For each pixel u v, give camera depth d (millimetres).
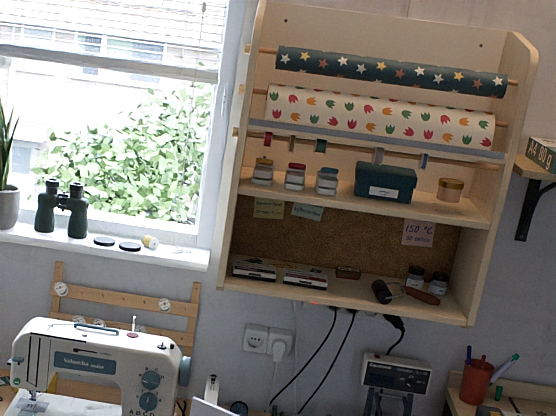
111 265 2443
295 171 2143
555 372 2373
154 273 2434
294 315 2419
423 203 2135
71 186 2370
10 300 2513
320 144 2045
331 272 2320
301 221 2324
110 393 2495
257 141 2276
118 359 2067
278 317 2426
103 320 2469
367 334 2408
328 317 2408
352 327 2408
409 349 2406
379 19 2151
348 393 2466
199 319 2457
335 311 2313
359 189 2120
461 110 1997
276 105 2018
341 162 2265
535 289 2313
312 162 2274
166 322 2473
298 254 2352
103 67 2306
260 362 2472
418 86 1991
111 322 2467
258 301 2420
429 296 2153
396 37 2158
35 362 2097
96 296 2440
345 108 2004
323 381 2420
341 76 2006
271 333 2398
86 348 2069
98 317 2494
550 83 2158
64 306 2498
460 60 2155
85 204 2377
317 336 2428
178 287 2437
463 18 2139
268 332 2427
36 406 2194
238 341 2462
